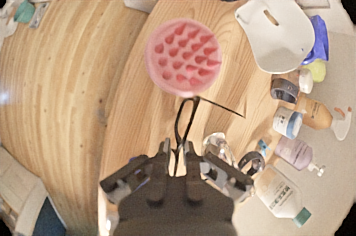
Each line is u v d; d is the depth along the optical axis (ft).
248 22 0.473
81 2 1.916
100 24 2.377
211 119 0.642
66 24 2.037
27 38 1.529
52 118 2.739
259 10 0.385
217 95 0.608
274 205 0.646
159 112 0.570
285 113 0.677
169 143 0.494
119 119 0.538
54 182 3.334
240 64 0.584
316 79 0.592
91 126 3.151
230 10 0.477
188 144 0.505
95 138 3.280
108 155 0.578
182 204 0.225
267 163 0.965
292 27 0.346
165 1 0.415
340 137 0.300
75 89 2.741
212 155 0.392
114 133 0.552
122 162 0.607
